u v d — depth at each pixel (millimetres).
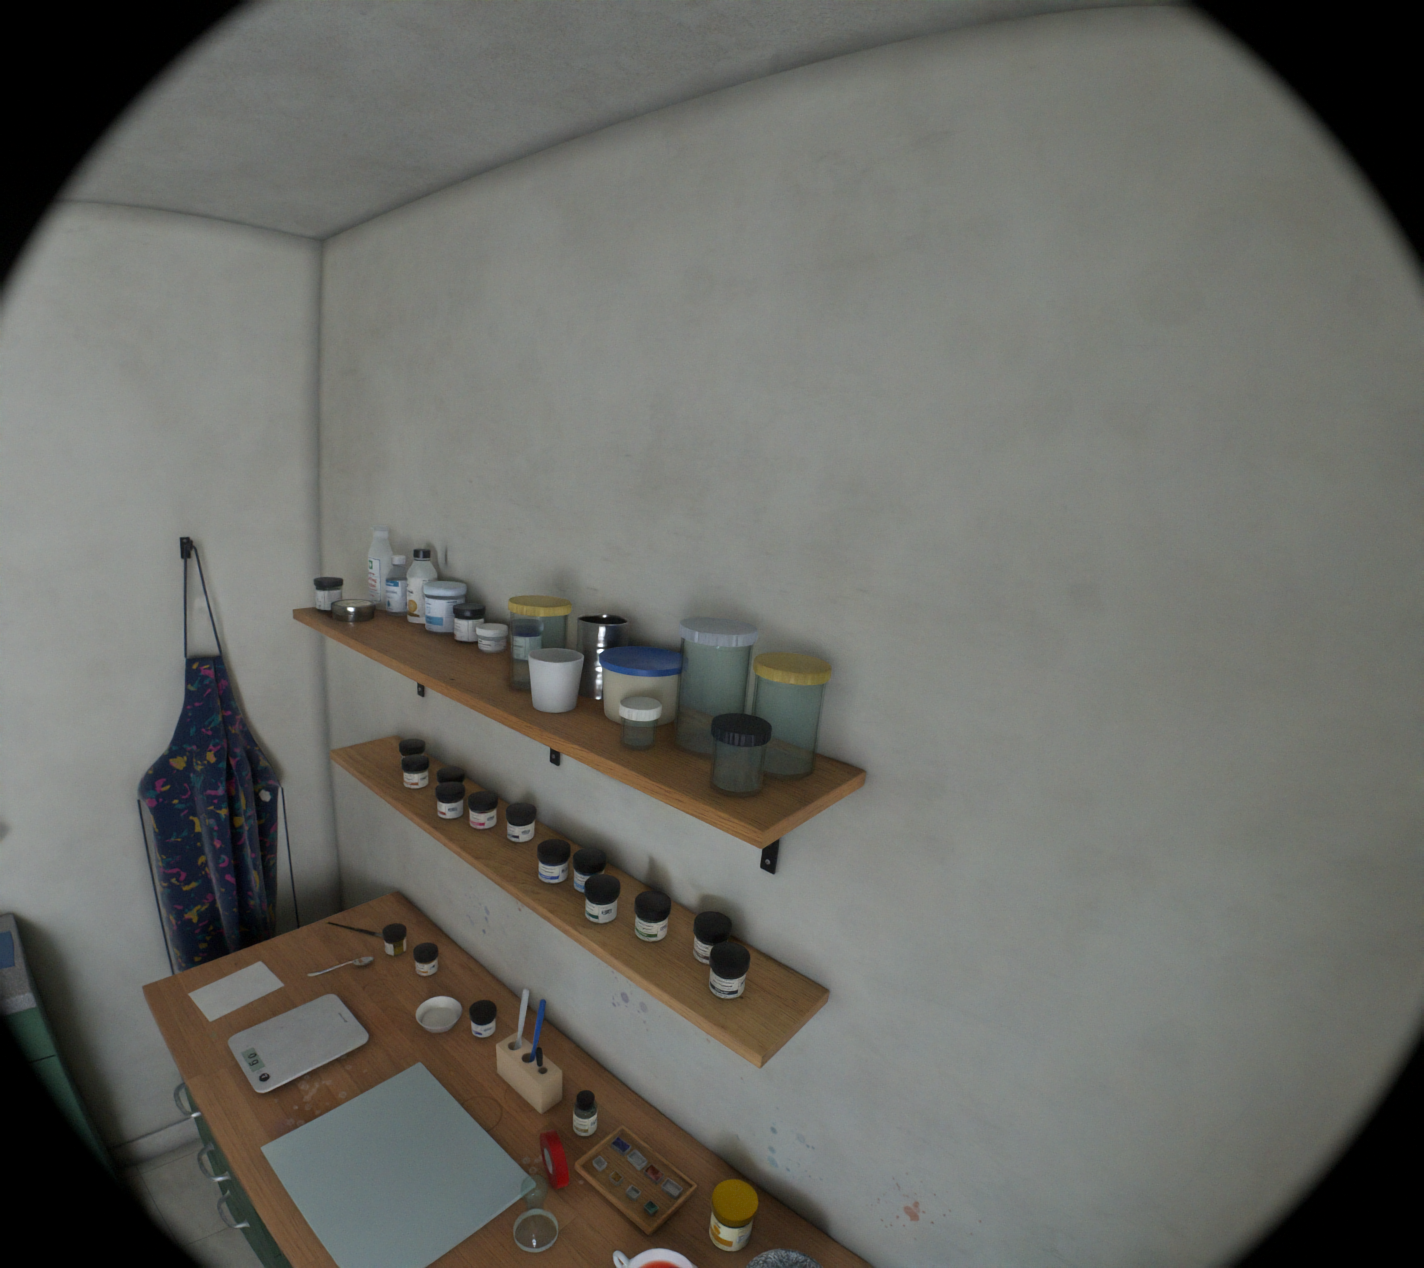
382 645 1158
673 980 903
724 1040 823
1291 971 575
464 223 1194
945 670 758
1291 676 557
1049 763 701
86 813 1430
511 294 1133
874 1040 880
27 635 1277
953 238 685
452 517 1328
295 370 1602
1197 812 618
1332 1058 551
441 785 1257
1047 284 637
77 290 1198
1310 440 524
